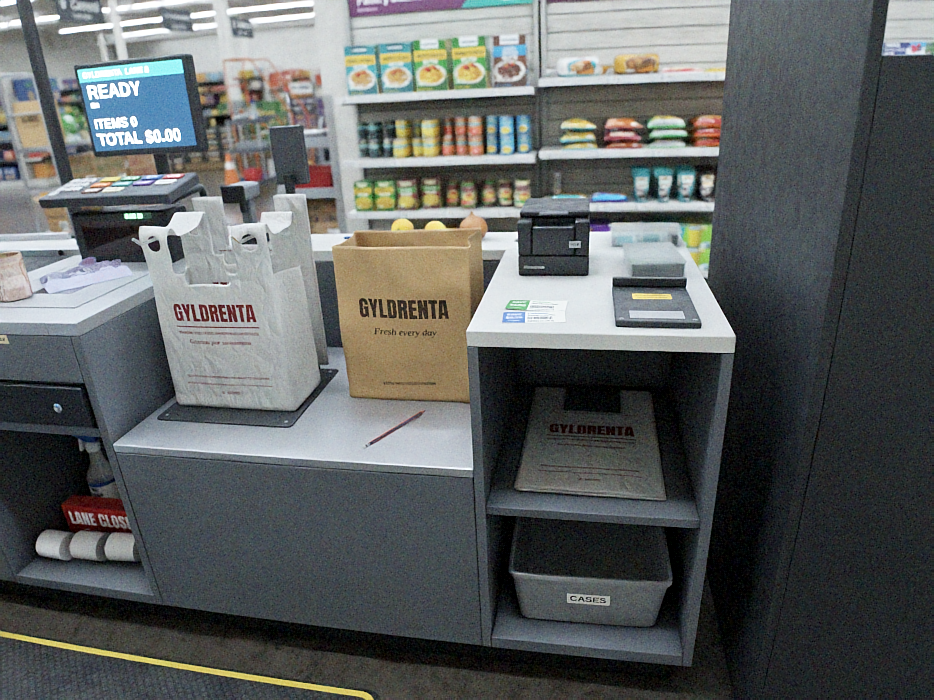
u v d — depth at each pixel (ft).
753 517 4.028
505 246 5.286
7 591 5.571
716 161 12.539
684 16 11.651
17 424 4.481
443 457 4.033
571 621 4.501
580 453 4.465
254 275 4.286
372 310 4.565
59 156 5.935
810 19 3.113
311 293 5.049
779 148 3.651
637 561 5.023
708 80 12.016
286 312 4.690
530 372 5.593
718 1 11.449
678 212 13.059
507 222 13.800
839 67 2.746
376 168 13.862
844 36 2.684
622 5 11.772
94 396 4.233
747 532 4.159
